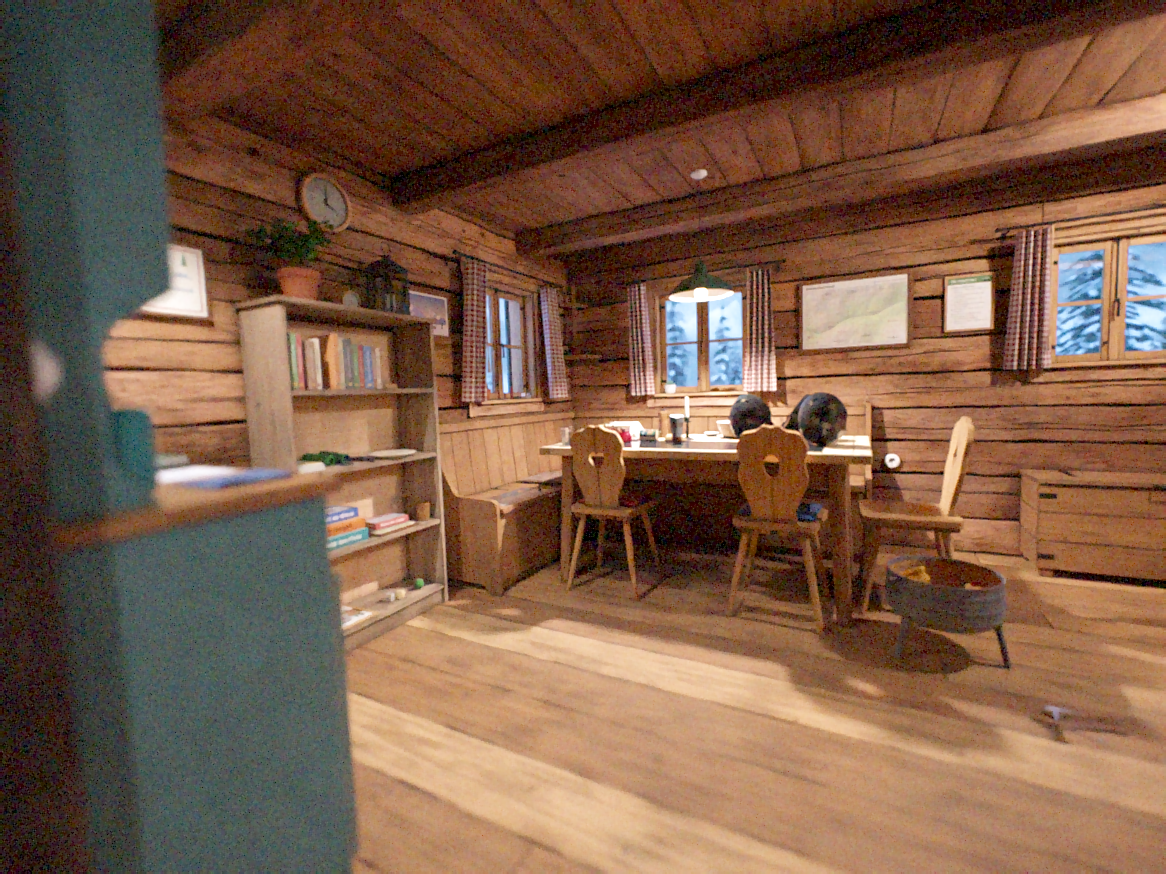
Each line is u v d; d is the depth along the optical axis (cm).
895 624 224.0
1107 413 279.3
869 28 163.8
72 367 69.5
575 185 283.7
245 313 198.1
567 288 428.9
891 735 153.8
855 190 266.5
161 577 78.5
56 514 68.2
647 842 120.2
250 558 90.0
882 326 324.3
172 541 79.8
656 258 391.2
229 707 87.1
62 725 60.1
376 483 257.2
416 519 258.1
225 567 86.5
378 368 229.6
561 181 278.4
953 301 306.2
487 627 234.8
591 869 114.2
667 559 320.1
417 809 132.2
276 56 148.1
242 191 203.0
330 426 234.6
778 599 254.4
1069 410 286.5
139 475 79.7
